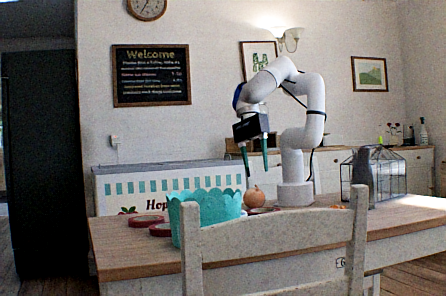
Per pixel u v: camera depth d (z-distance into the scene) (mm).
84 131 3226
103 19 3254
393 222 1144
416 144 3922
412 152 3717
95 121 3252
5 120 3131
